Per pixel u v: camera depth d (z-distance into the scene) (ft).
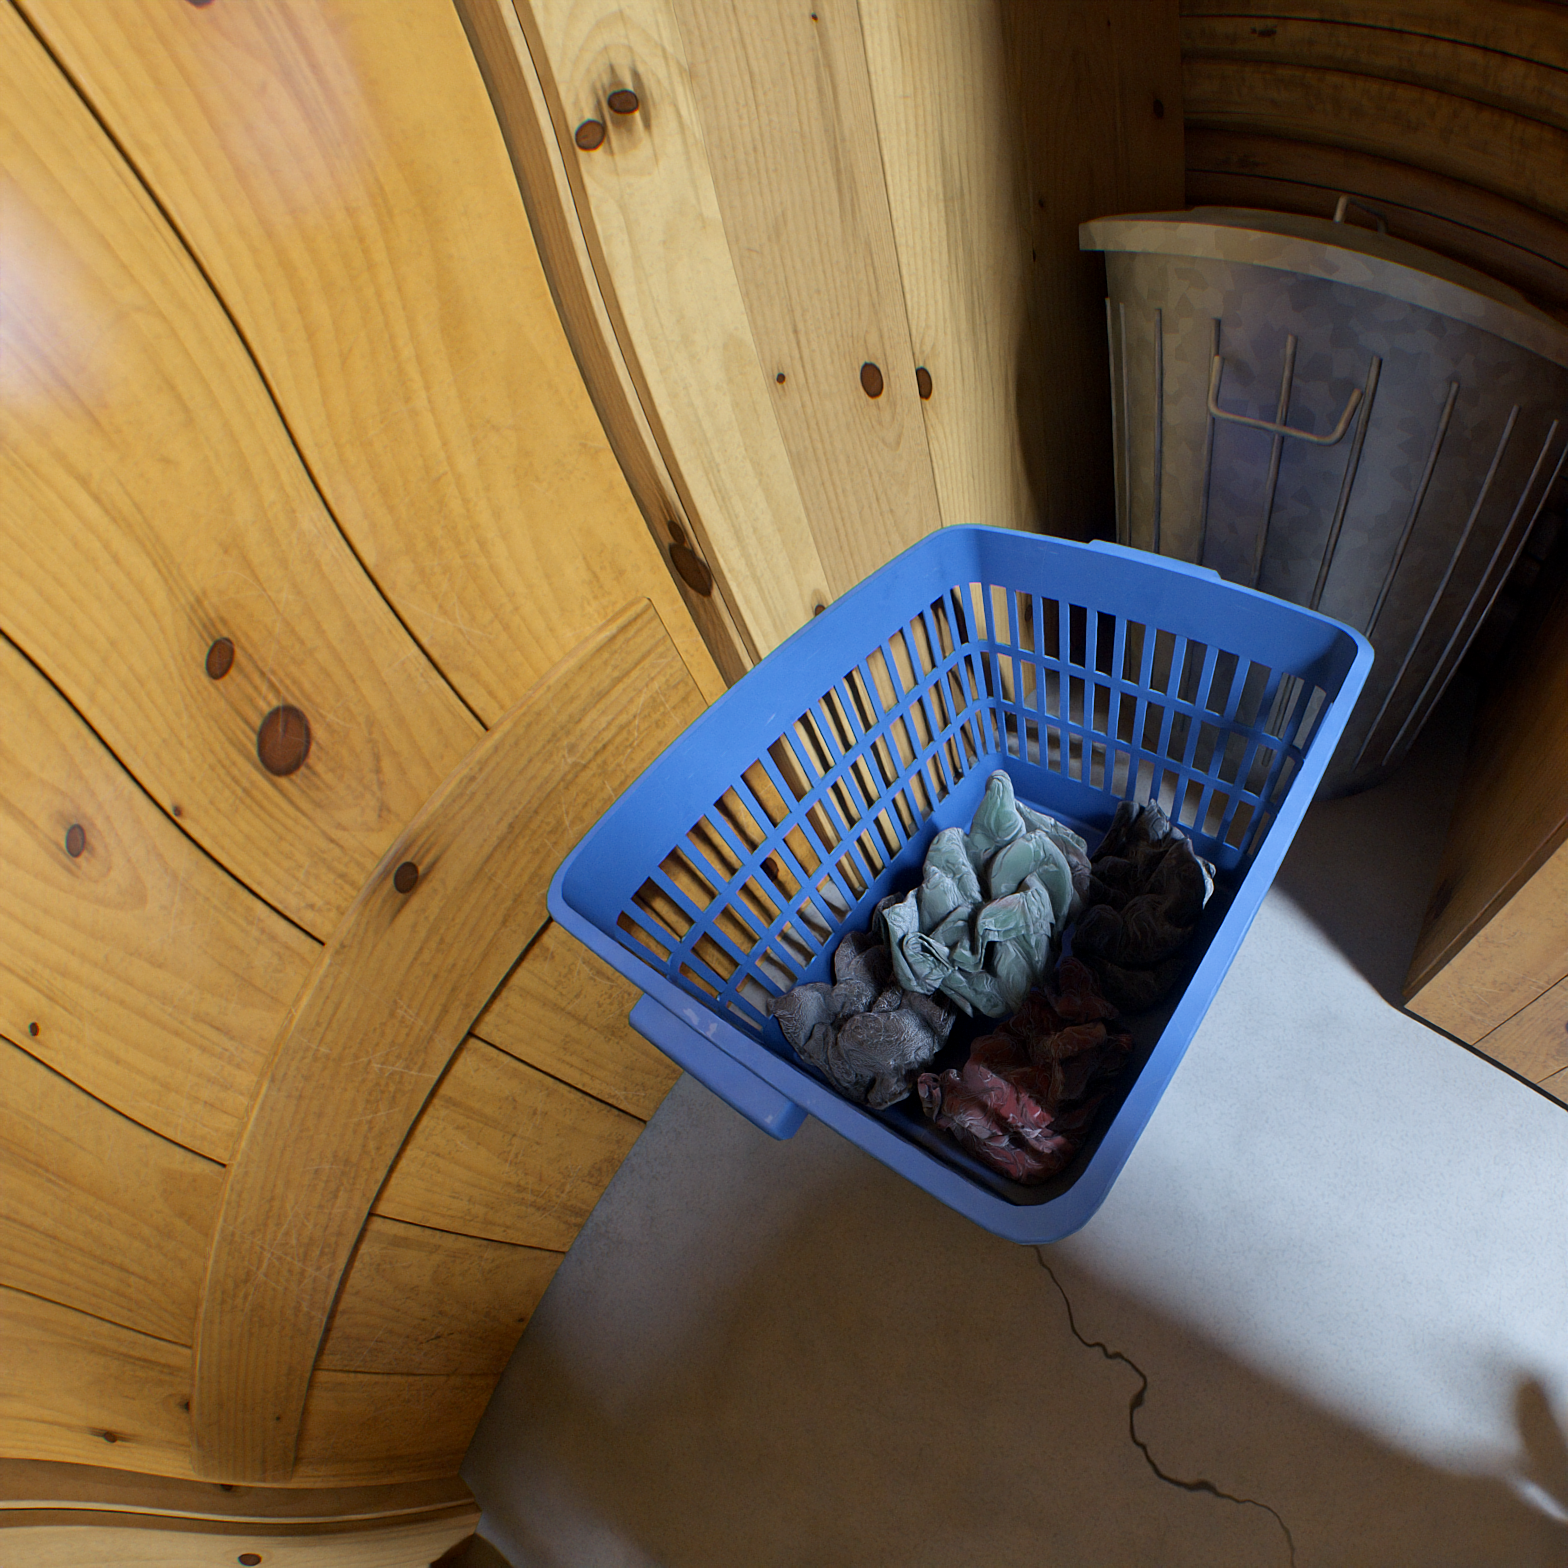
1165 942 1.731
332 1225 0.812
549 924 1.192
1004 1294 1.602
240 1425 0.494
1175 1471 1.407
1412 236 0.717
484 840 0.912
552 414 0.546
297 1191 0.713
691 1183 1.750
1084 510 1.979
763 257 0.519
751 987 1.985
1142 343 0.985
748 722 1.189
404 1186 1.032
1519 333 0.476
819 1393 1.520
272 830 0.513
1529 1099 1.695
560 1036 1.352
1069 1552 1.343
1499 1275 1.513
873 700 1.478
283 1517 0.545
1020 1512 1.389
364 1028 0.804
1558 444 0.793
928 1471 1.437
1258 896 0.858
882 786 1.681
